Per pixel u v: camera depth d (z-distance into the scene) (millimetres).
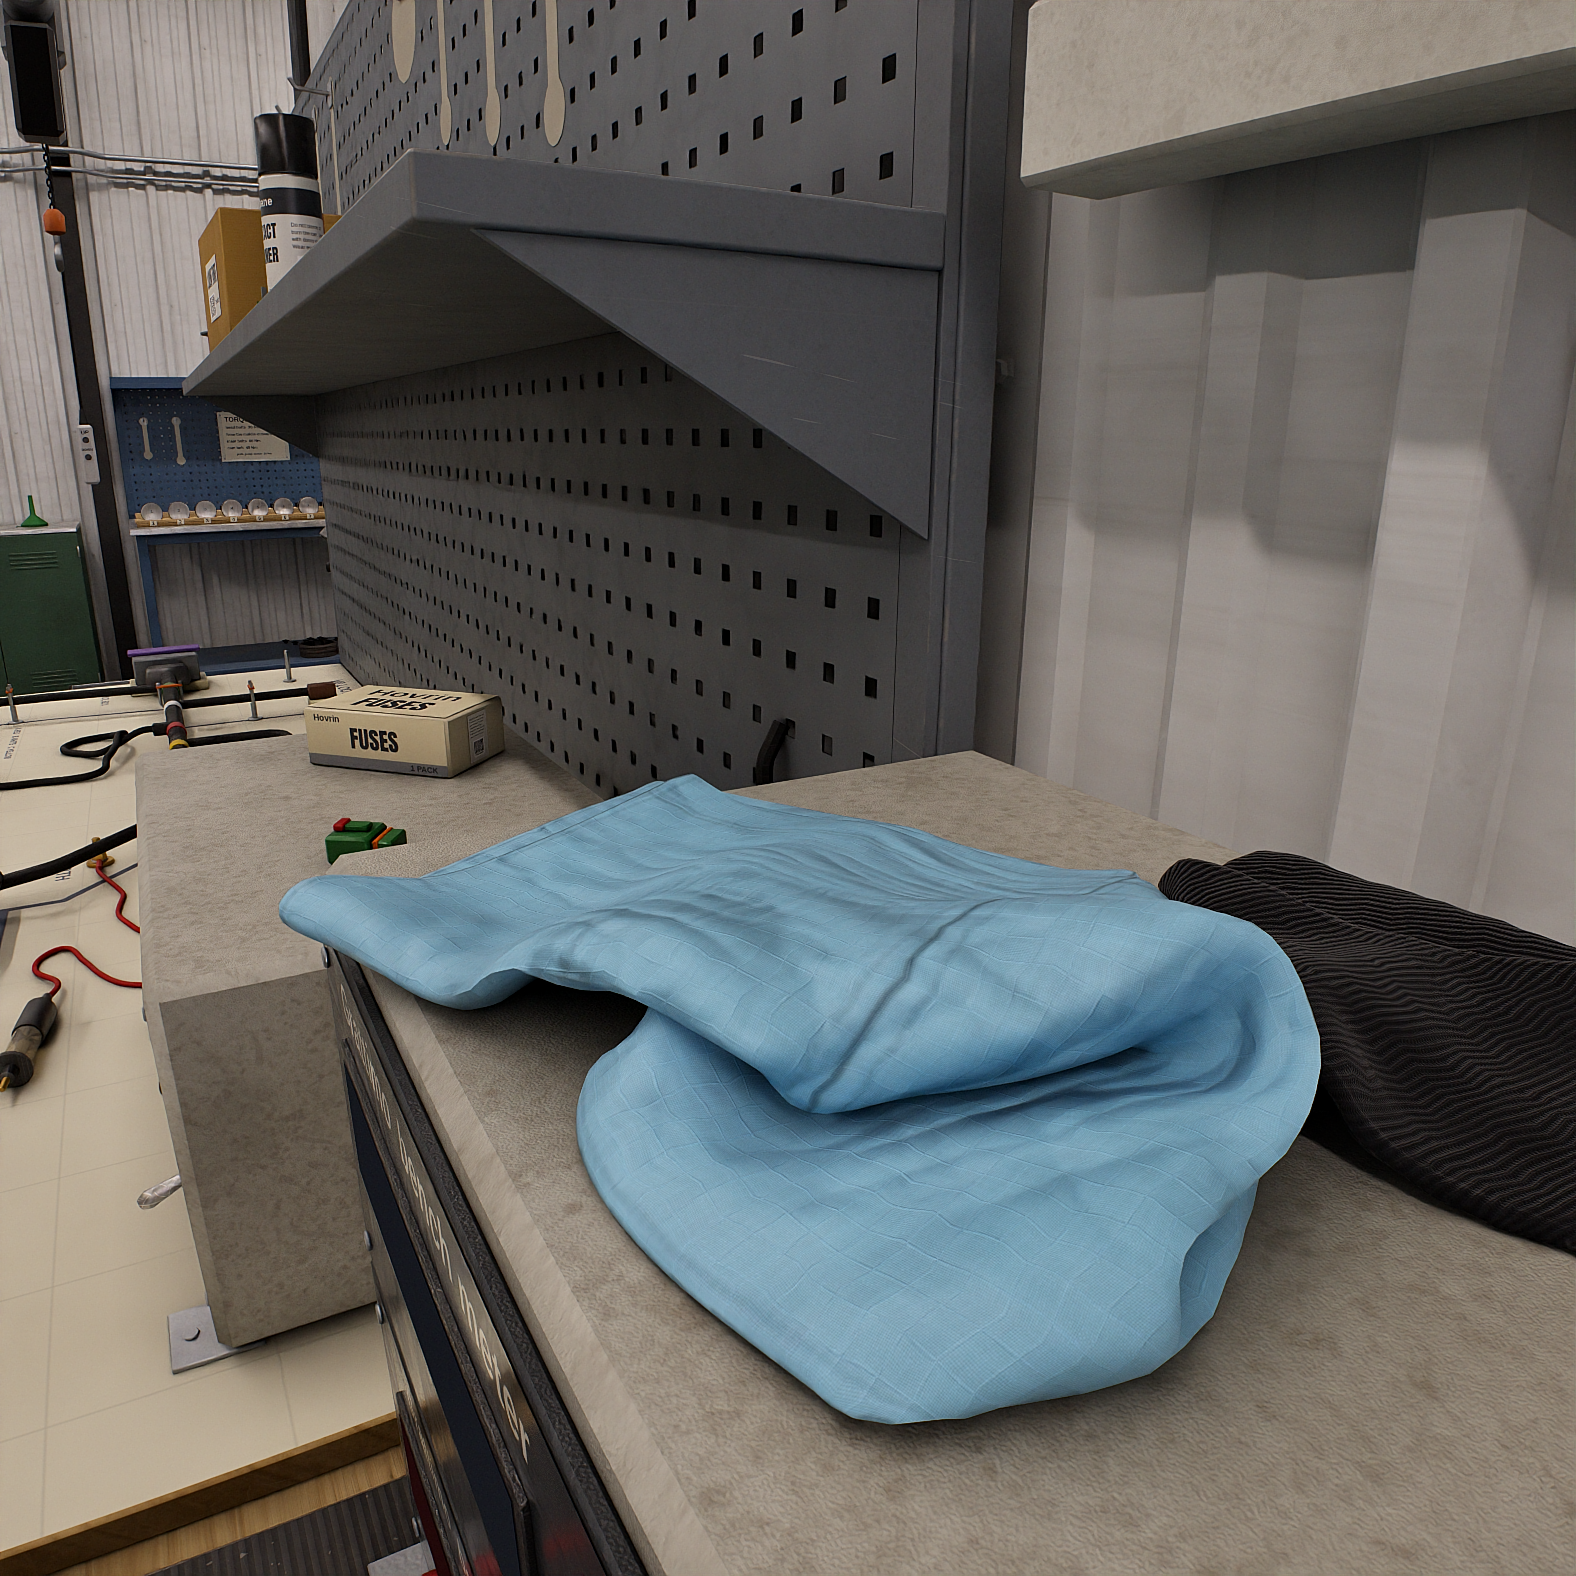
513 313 608
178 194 5279
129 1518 426
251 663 5492
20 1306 528
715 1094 199
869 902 230
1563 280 288
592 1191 188
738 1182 178
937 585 481
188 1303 536
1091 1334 139
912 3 430
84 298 5111
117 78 5007
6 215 4949
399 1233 258
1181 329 410
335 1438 466
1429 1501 130
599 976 204
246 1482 449
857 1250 157
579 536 846
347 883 276
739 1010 190
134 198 5185
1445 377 309
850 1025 187
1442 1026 224
